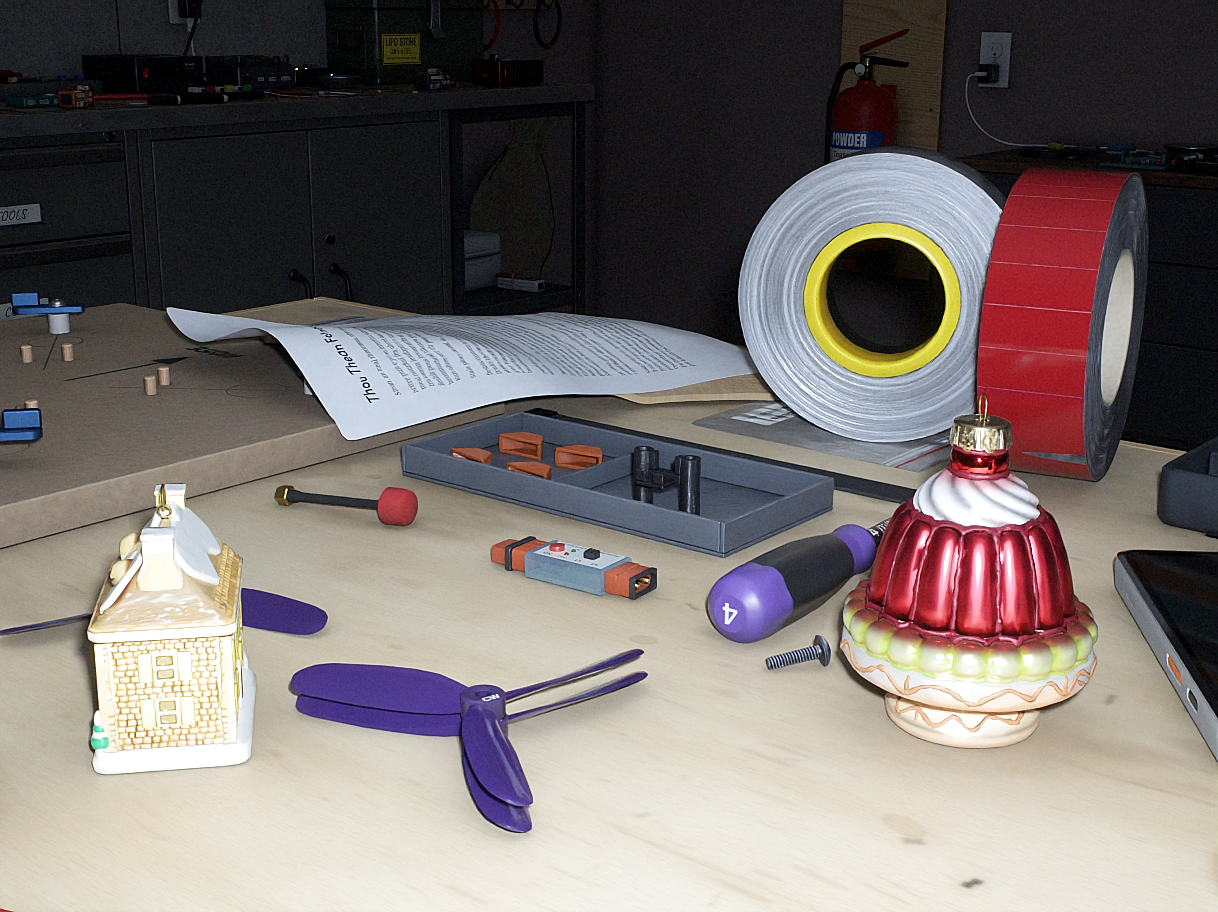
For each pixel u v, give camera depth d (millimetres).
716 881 415
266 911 400
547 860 424
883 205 792
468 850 429
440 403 811
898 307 3772
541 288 3474
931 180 782
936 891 411
